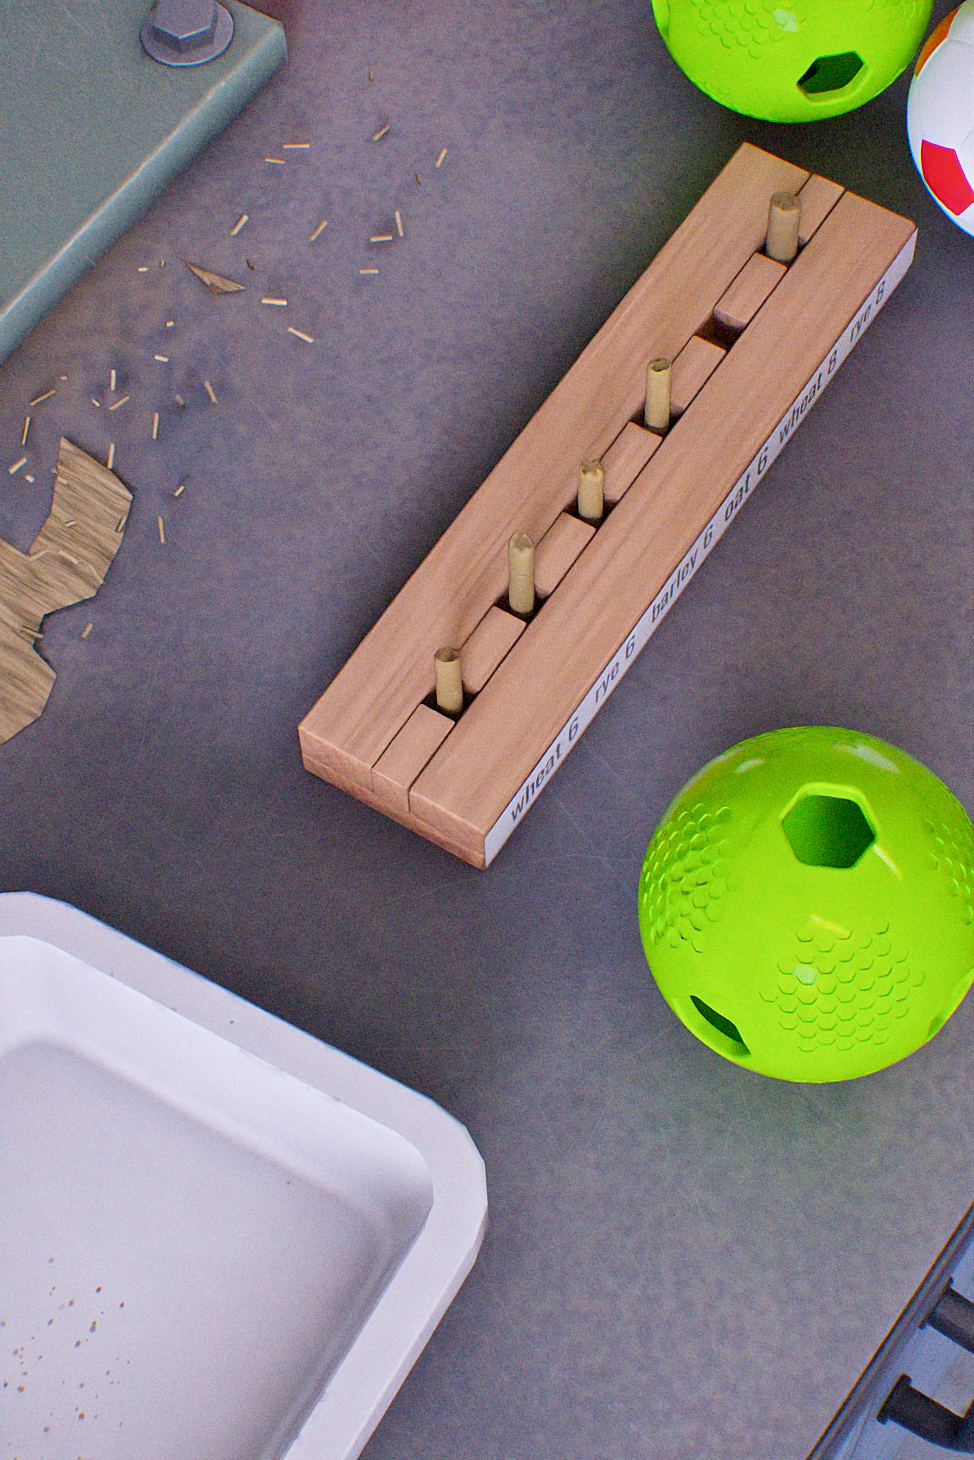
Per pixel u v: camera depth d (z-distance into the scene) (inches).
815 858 24.70
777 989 22.18
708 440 26.50
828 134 29.31
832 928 21.99
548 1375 22.97
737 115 29.47
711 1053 24.33
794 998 22.17
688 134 29.35
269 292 28.46
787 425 26.97
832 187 27.96
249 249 28.74
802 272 27.44
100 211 28.21
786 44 27.42
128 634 26.53
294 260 28.65
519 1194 23.74
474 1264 23.45
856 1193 23.67
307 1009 24.62
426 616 25.63
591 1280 23.36
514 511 26.16
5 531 27.13
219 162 29.31
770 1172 23.78
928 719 25.88
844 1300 23.21
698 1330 23.12
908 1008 22.36
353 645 26.41
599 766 25.73
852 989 22.13
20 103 28.86
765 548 26.83
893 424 27.49
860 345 27.97
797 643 26.31
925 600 26.51
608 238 28.70
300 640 26.45
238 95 29.22
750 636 26.36
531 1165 23.87
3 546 27.01
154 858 25.37
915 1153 23.83
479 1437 22.72
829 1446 22.68
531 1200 23.71
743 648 26.30
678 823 22.93
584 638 25.47
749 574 26.69
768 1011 22.30
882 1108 24.04
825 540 26.86
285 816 25.55
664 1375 22.94
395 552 26.90
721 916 22.28
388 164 29.24
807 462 27.30
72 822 25.57
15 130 28.68
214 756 25.87
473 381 27.86
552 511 26.15
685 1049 24.35
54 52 29.20
